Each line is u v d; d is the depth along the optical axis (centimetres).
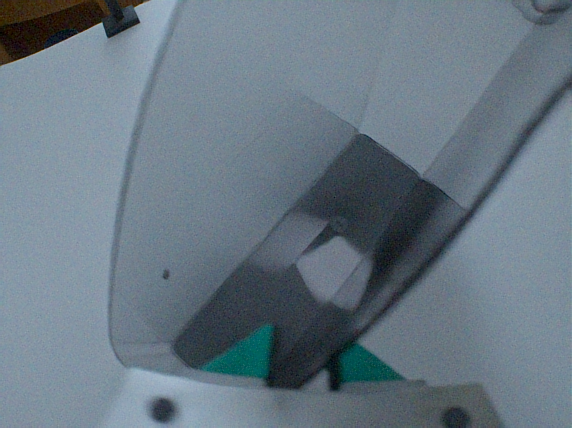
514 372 24.1
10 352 24.6
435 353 25.3
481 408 5.4
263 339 10.7
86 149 33.0
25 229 29.4
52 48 40.9
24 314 25.9
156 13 42.7
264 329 11.3
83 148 33.0
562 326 25.5
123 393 5.5
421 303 27.0
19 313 26.0
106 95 36.0
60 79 37.9
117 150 32.8
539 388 23.5
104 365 24.7
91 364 24.6
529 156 32.9
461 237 29.2
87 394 23.5
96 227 29.5
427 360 25.1
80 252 28.5
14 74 38.8
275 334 11.2
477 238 29.1
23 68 39.3
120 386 5.7
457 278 27.7
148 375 6.1
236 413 5.5
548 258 28.2
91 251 28.6
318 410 5.7
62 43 41.3
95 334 25.7
